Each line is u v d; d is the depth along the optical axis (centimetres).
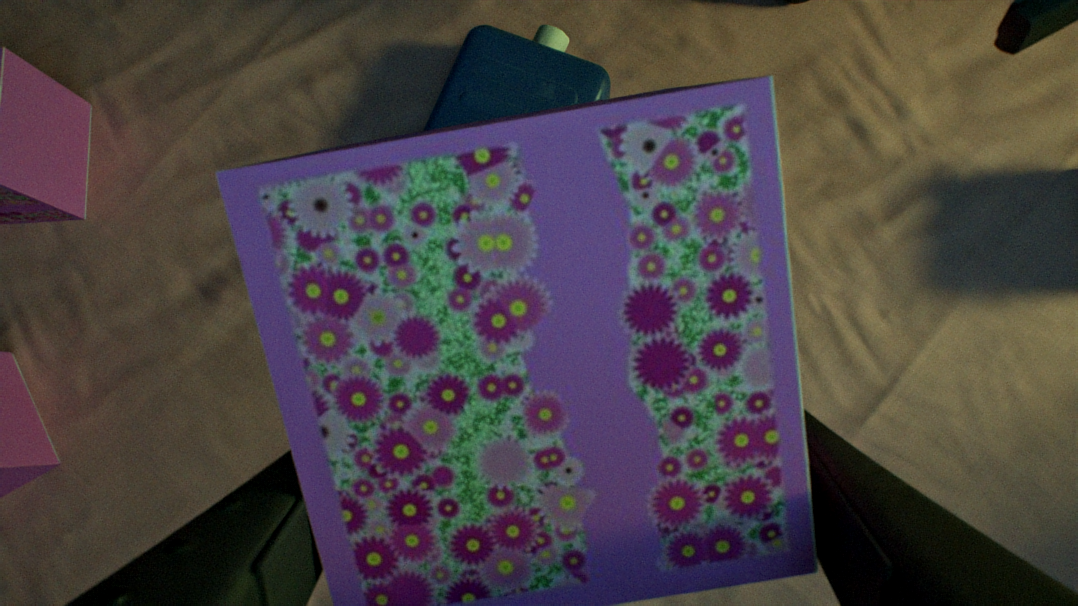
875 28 47.8
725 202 10.7
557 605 12.3
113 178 48.8
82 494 45.7
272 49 49.7
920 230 45.6
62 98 46.9
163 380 46.5
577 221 10.8
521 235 10.8
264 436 45.7
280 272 10.9
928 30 47.6
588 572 12.1
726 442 11.6
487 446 11.6
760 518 11.9
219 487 45.3
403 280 10.9
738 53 48.0
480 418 11.5
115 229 48.3
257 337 46.7
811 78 47.5
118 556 45.0
